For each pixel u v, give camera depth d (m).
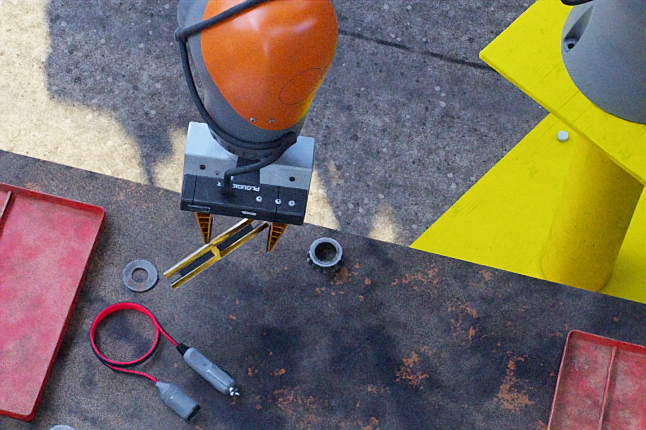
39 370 1.889
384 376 1.891
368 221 2.949
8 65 3.097
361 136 3.031
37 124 3.037
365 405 1.874
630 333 1.918
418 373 1.893
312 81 1.598
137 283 1.940
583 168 2.538
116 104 3.059
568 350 1.905
